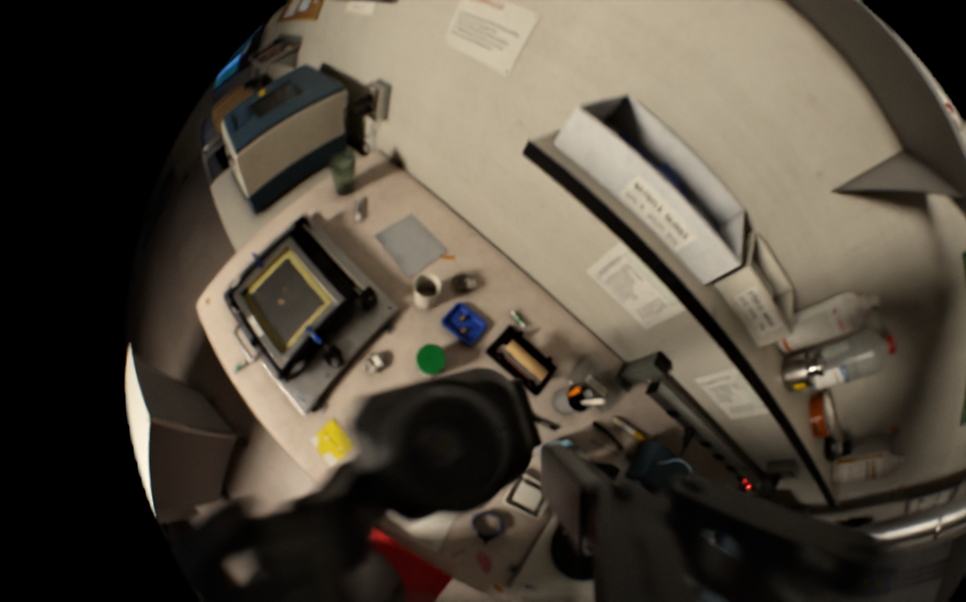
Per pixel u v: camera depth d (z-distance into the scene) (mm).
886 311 349
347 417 503
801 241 388
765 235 422
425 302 615
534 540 623
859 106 166
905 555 1253
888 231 264
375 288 581
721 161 373
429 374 573
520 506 632
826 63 150
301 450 425
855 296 317
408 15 281
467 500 68
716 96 295
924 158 105
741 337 372
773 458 888
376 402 69
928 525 274
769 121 281
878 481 634
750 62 223
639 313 730
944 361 279
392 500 63
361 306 556
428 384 71
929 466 423
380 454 60
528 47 335
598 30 276
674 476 781
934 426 362
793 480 924
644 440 846
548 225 659
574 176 295
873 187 209
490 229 762
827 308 353
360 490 61
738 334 370
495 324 737
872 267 324
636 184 295
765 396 387
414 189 713
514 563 581
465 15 286
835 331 348
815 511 1020
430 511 63
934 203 159
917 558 1014
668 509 64
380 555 418
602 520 54
